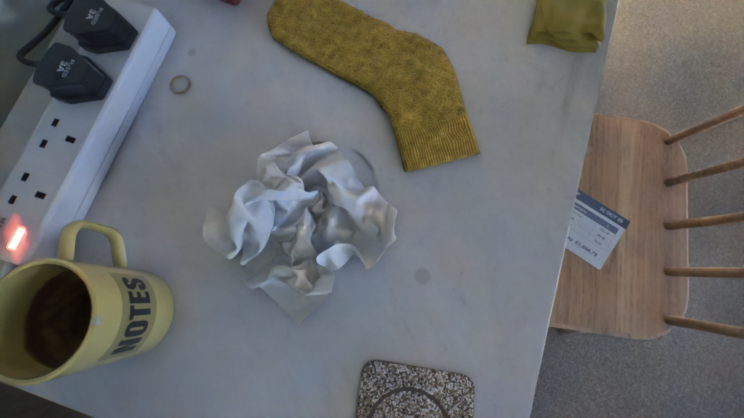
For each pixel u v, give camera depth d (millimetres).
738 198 1078
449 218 355
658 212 629
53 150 350
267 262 352
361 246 351
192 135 387
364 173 369
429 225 354
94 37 354
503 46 394
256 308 344
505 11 403
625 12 1232
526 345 326
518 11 403
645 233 622
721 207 1074
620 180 644
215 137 385
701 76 1169
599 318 595
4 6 387
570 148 365
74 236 281
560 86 380
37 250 334
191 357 337
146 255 360
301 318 327
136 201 373
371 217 345
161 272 356
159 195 373
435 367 325
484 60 391
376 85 381
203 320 344
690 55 1186
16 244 330
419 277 343
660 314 592
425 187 363
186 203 370
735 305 1013
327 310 340
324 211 358
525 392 317
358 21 400
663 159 649
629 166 649
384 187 365
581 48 386
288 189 313
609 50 1204
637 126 665
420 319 335
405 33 394
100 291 263
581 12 373
